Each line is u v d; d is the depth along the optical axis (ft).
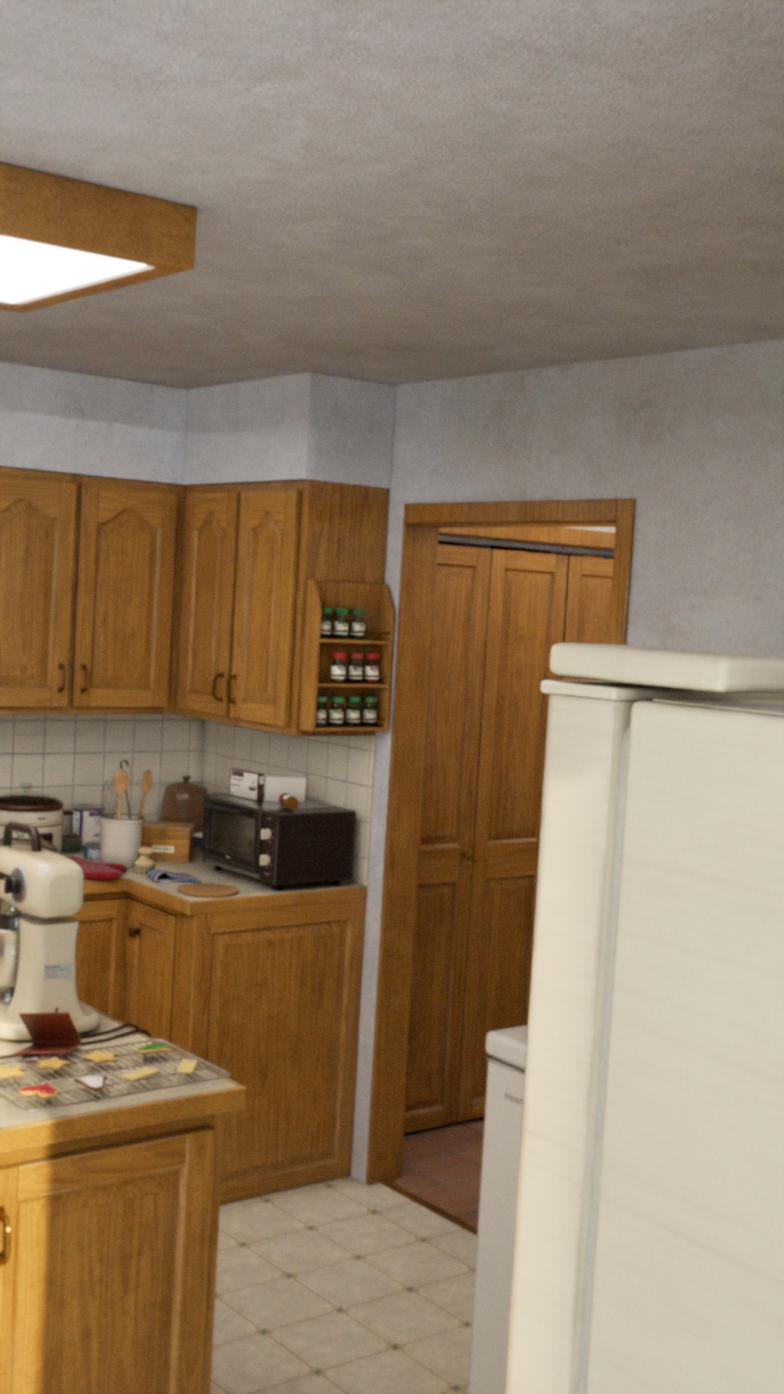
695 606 12.310
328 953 15.470
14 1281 8.327
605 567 18.272
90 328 12.969
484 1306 11.269
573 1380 3.121
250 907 14.834
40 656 15.725
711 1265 2.828
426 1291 13.331
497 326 11.804
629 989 2.990
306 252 9.629
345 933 15.608
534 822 17.968
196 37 5.984
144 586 16.378
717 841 2.820
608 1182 3.032
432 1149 16.798
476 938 17.536
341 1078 15.707
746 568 11.910
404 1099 15.871
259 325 12.357
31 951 9.818
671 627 12.507
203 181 8.090
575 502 13.318
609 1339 3.028
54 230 8.128
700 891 2.851
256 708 15.391
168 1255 8.930
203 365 14.741
